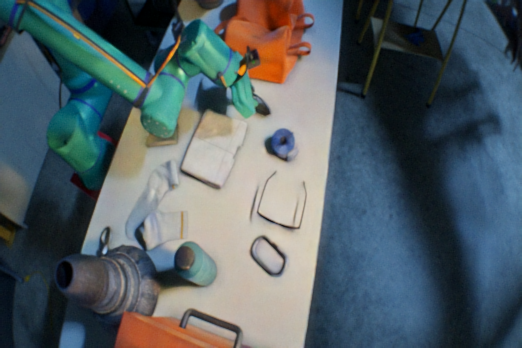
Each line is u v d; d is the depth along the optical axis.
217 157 0.889
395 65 2.210
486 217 1.717
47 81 1.799
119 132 2.046
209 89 1.013
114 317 0.607
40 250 1.719
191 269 0.608
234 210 0.849
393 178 1.853
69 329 0.719
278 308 0.746
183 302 0.756
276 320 0.734
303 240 0.811
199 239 0.820
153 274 0.680
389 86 2.131
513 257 1.581
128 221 0.841
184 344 0.491
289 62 0.983
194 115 0.975
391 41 1.843
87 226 1.785
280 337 0.718
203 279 0.678
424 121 2.011
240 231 0.825
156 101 0.708
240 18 1.072
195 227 0.833
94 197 1.084
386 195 1.812
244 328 0.729
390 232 1.722
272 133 0.940
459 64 2.226
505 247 1.620
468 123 2.000
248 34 1.018
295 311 0.741
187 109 0.985
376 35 1.863
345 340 1.507
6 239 1.680
